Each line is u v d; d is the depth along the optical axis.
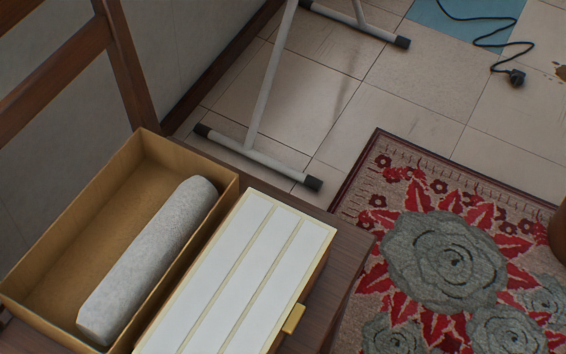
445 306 1.370
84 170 1.329
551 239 1.454
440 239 1.465
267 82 1.487
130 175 0.974
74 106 1.201
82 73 1.180
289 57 1.785
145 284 0.817
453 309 1.367
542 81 1.786
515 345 1.328
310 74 1.752
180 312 0.770
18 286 0.823
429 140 1.640
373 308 1.358
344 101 1.701
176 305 0.774
